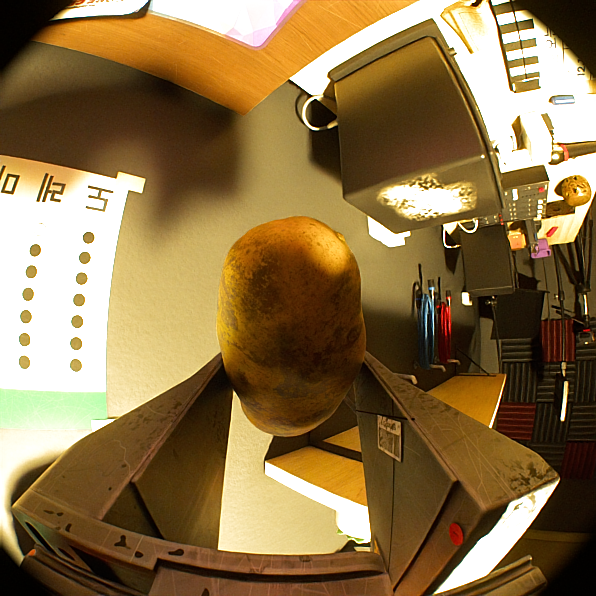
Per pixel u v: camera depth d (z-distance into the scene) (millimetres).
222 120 319
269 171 376
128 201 235
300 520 372
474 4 152
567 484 1052
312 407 83
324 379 71
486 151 192
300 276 56
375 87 281
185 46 194
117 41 161
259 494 323
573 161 378
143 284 247
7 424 134
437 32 211
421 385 755
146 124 243
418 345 682
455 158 211
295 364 66
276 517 338
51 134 166
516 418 1473
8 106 121
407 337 683
